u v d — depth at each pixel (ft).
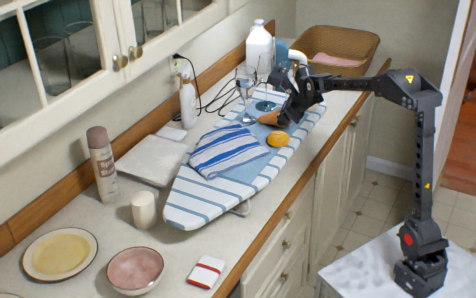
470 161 10.965
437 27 8.710
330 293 4.712
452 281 4.647
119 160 6.021
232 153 5.540
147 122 6.432
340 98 7.267
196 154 5.474
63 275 4.683
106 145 5.165
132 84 6.087
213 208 4.916
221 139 5.639
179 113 7.032
